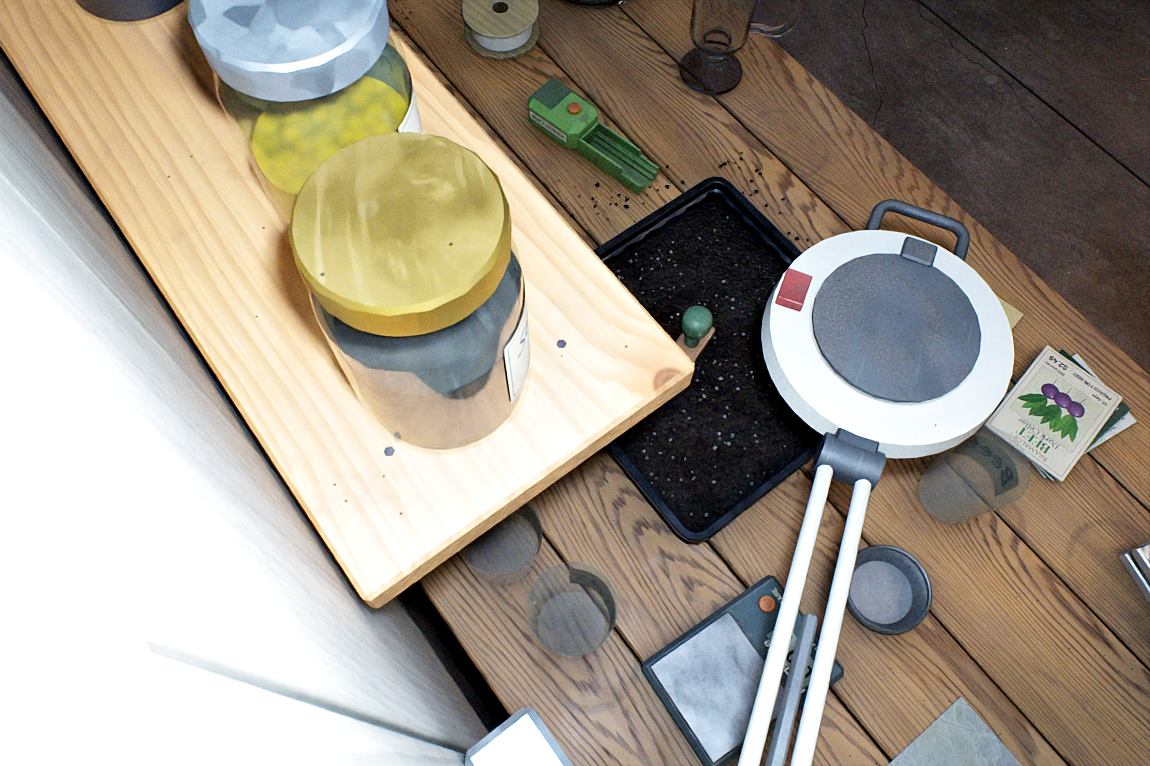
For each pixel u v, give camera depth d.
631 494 0.803
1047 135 1.973
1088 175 1.929
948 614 0.763
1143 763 0.715
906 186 0.949
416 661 0.450
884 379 0.499
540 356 0.380
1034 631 0.758
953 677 0.741
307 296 0.391
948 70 2.048
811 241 0.919
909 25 2.105
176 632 0.102
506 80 1.003
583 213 0.930
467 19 0.992
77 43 0.450
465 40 1.028
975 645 0.752
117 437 0.136
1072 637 0.756
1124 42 2.092
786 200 0.941
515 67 1.012
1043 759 0.715
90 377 0.146
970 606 0.766
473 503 0.353
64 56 0.446
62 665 0.069
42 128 0.403
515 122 0.979
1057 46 2.084
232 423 0.343
